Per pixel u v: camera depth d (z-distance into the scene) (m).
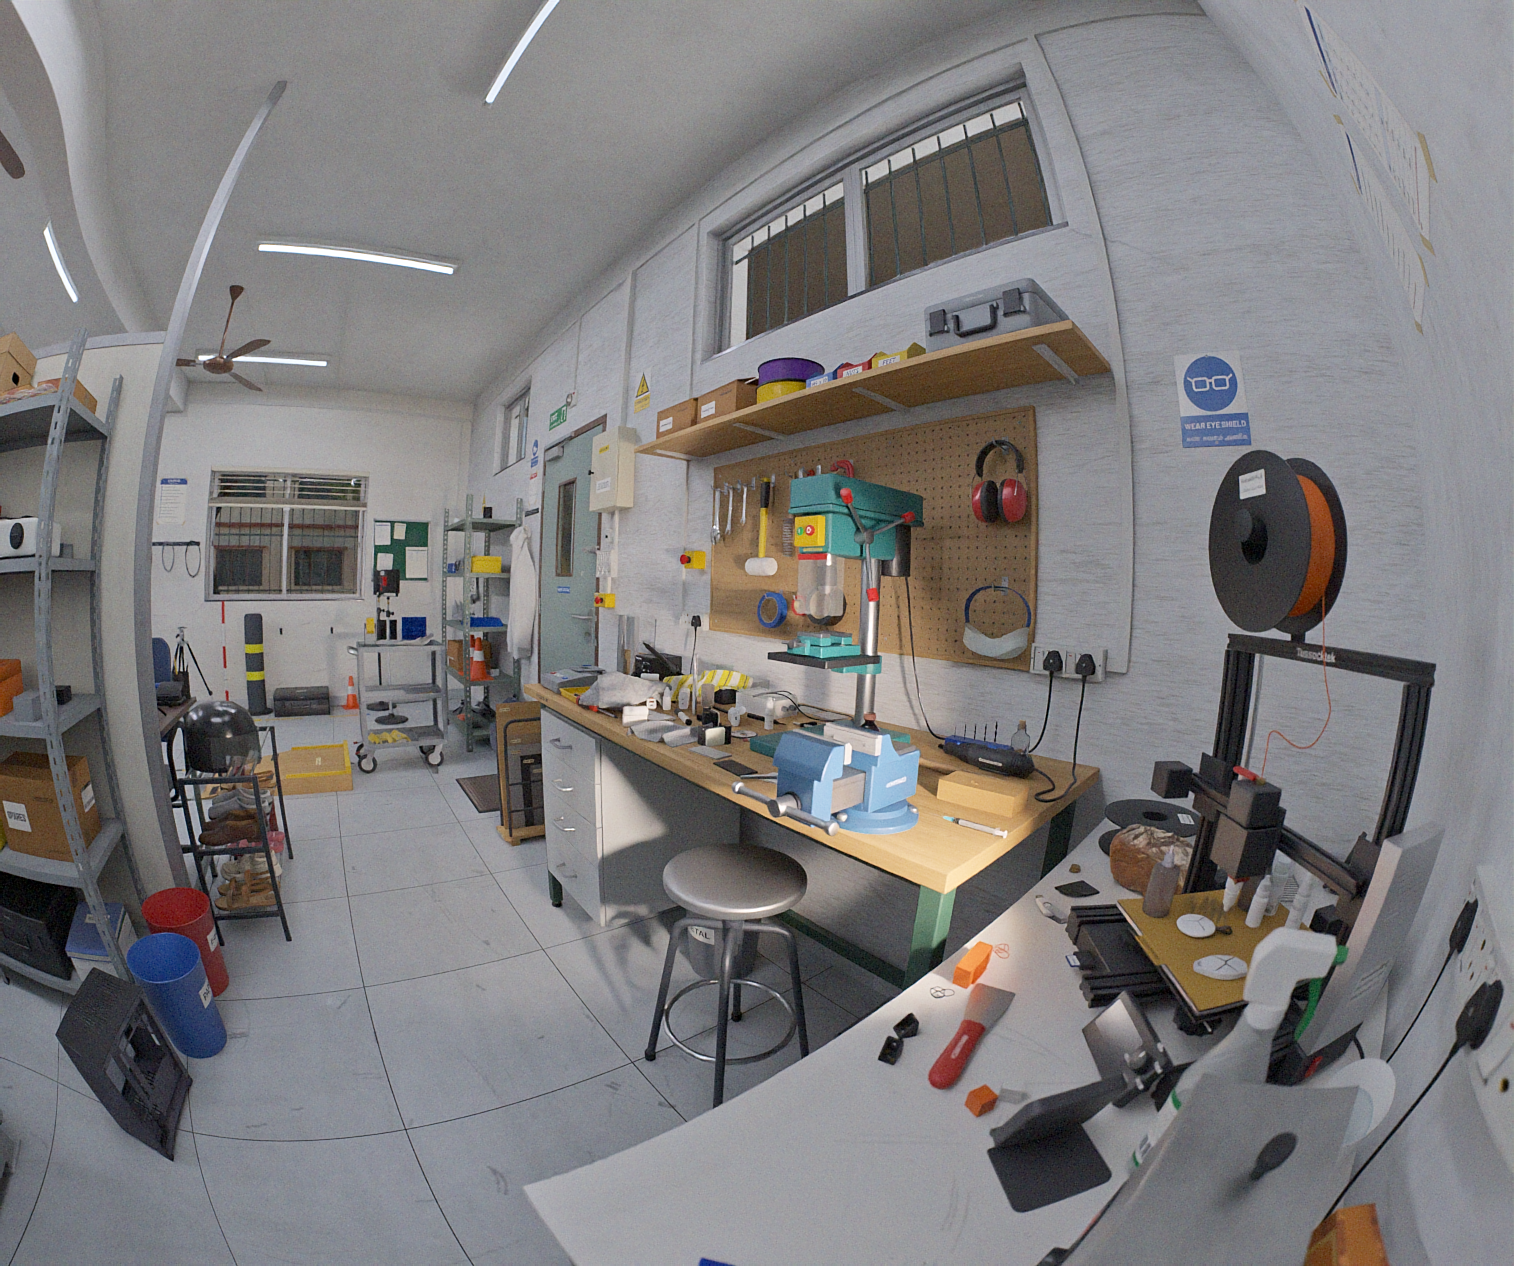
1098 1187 0.240
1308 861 0.342
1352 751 0.636
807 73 1.467
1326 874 0.307
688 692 1.659
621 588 2.745
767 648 1.930
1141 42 0.682
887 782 0.835
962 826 0.813
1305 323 0.651
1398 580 0.559
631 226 2.539
